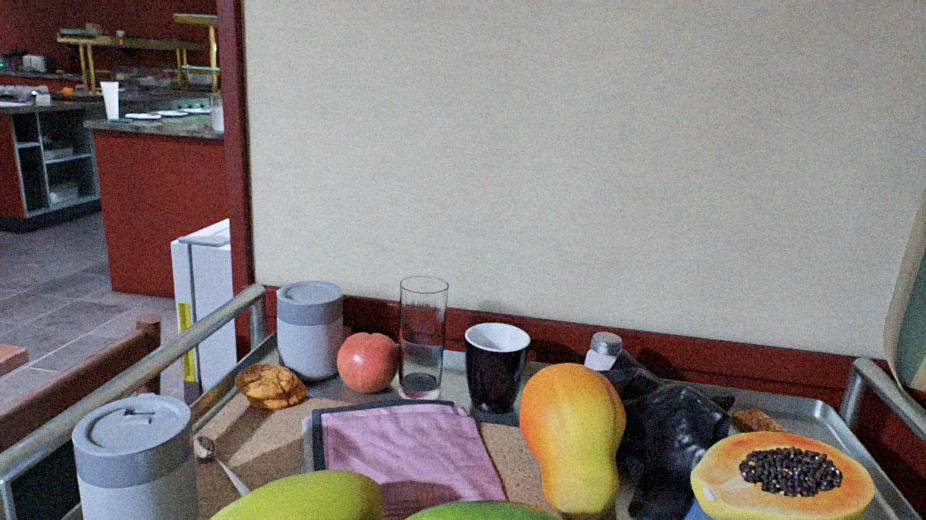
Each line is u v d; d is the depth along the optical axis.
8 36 7.640
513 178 0.862
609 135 0.823
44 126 4.587
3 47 7.695
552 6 0.790
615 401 0.620
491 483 0.642
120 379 0.613
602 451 0.586
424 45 0.832
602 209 0.853
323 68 0.865
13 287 3.227
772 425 0.775
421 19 0.823
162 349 0.679
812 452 0.617
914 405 0.657
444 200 0.889
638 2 0.771
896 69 0.743
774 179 0.802
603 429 0.592
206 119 3.473
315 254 0.950
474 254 0.905
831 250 0.815
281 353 0.832
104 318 2.926
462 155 0.866
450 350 0.957
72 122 4.537
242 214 0.936
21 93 4.333
